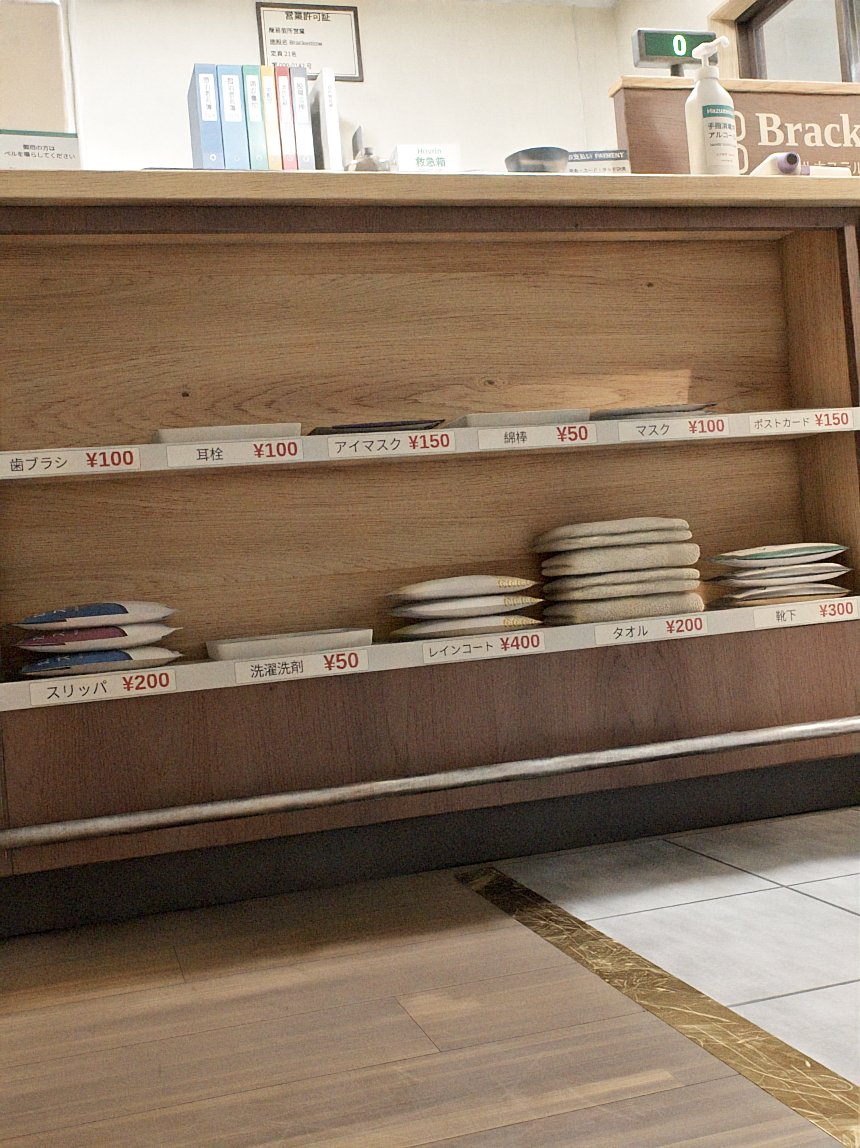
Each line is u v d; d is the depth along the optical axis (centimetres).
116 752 150.0
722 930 126.7
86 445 166.5
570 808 170.5
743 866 151.5
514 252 184.6
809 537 195.4
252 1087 98.1
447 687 161.9
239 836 153.8
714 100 176.2
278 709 155.6
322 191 156.2
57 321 166.0
